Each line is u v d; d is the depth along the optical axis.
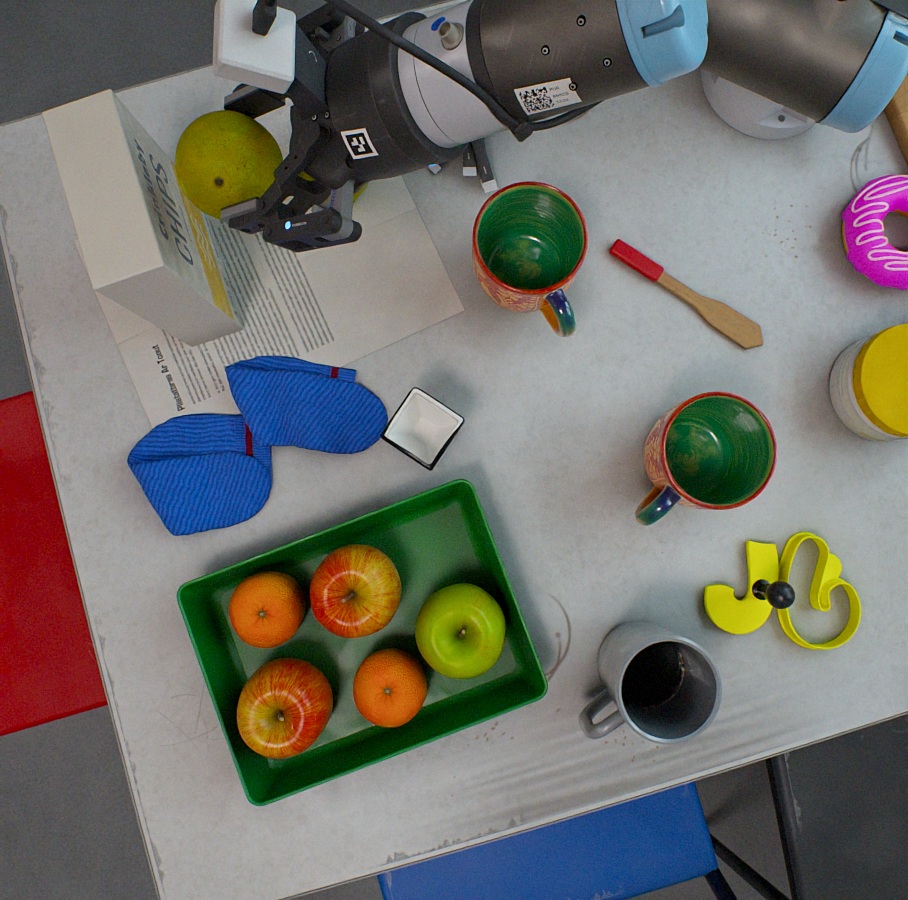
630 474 0.645
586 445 0.647
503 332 0.655
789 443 0.647
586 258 0.660
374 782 0.626
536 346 0.654
